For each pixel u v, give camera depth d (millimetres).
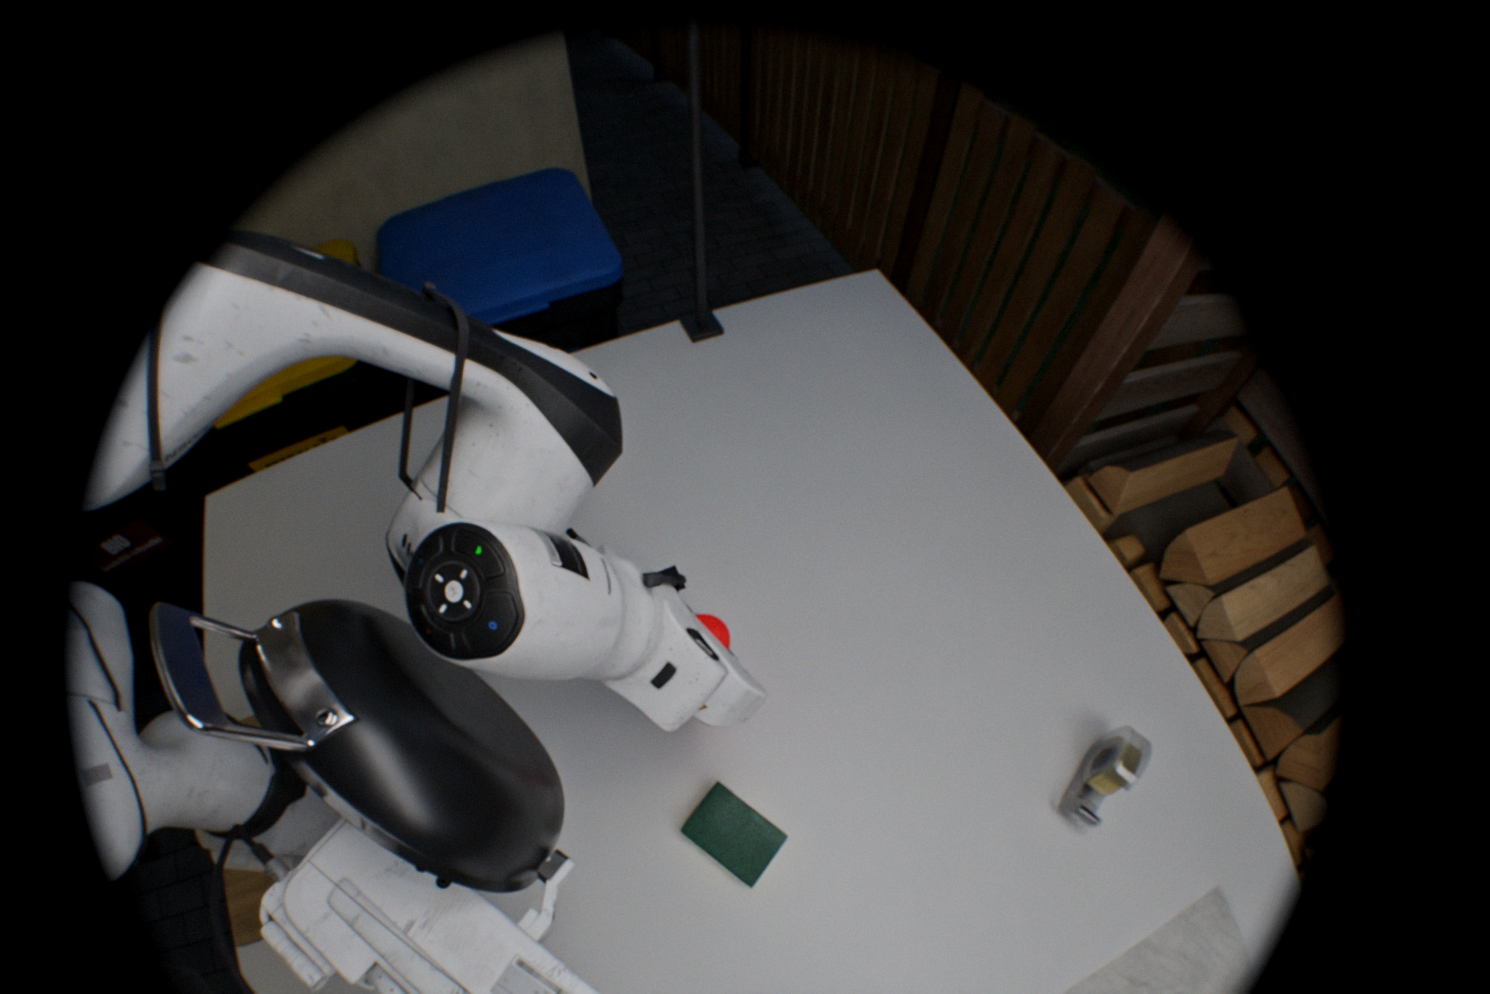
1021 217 1378
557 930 604
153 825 375
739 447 848
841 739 678
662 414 876
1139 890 599
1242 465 1041
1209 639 837
